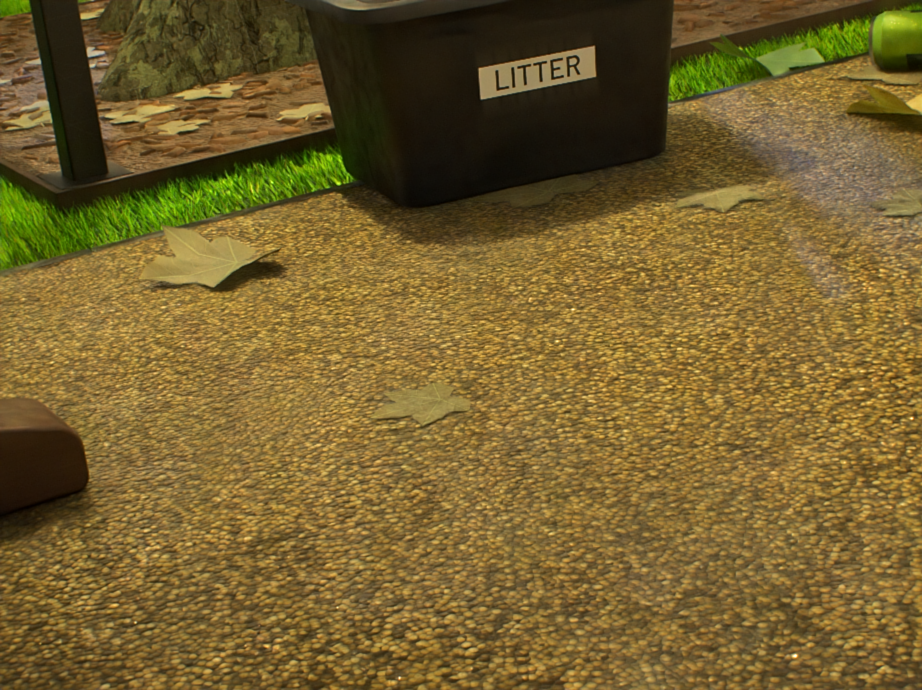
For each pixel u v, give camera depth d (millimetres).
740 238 1542
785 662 899
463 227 1660
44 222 1860
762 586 973
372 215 1730
